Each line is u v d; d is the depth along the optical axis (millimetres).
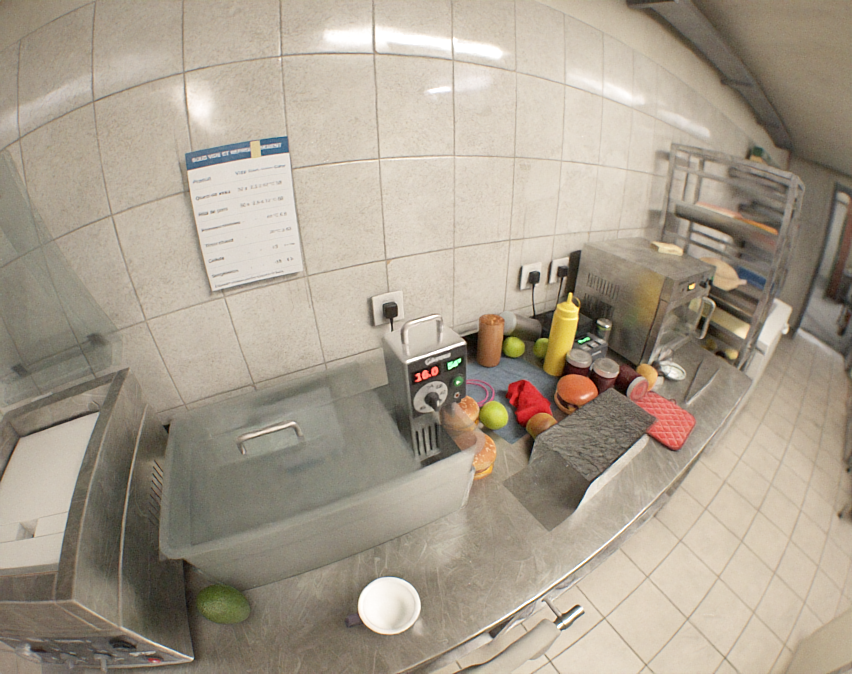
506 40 646
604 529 557
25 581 153
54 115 296
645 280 871
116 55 311
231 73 460
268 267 685
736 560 1051
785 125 1472
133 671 272
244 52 447
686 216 1109
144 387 672
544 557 526
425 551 553
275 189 611
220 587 405
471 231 905
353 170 685
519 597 468
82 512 264
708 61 969
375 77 591
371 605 449
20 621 128
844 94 457
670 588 1052
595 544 533
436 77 643
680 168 1031
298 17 449
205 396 769
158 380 685
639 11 706
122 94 367
